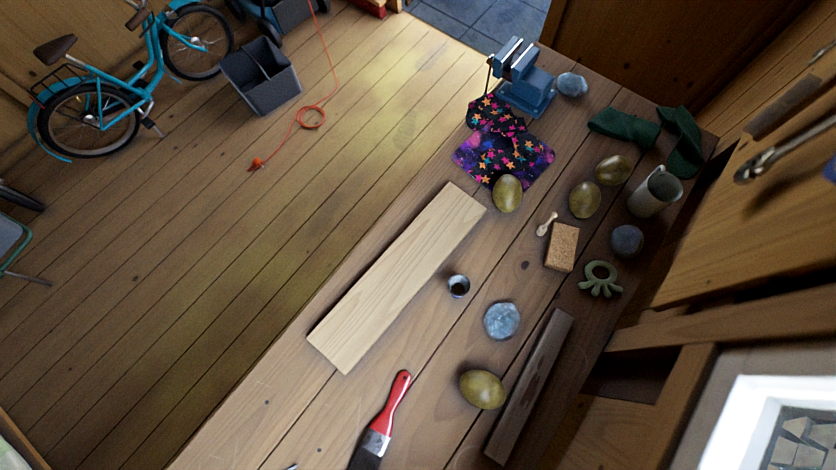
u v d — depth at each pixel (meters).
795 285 0.456
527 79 0.917
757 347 0.408
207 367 1.585
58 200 1.858
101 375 1.574
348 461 0.696
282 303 1.681
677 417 0.435
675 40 1.487
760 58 1.262
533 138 0.926
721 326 0.467
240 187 1.885
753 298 0.481
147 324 1.647
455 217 0.845
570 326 0.766
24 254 1.760
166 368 1.583
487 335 0.777
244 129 2.007
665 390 0.490
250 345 1.617
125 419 1.515
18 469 1.286
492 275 0.821
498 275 0.821
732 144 0.855
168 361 1.593
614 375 0.745
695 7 1.360
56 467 1.455
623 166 0.837
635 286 0.813
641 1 1.452
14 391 1.551
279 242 1.782
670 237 0.952
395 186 1.887
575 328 0.782
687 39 1.458
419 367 0.755
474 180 0.903
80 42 1.892
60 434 1.496
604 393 0.735
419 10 2.321
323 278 1.722
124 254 1.760
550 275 0.822
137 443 1.485
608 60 1.730
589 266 0.815
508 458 0.698
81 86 1.614
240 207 1.846
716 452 0.380
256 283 1.713
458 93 2.092
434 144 1.974
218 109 2.053
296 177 1.905
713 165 0.928
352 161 1.937
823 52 0.571
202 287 1.706
